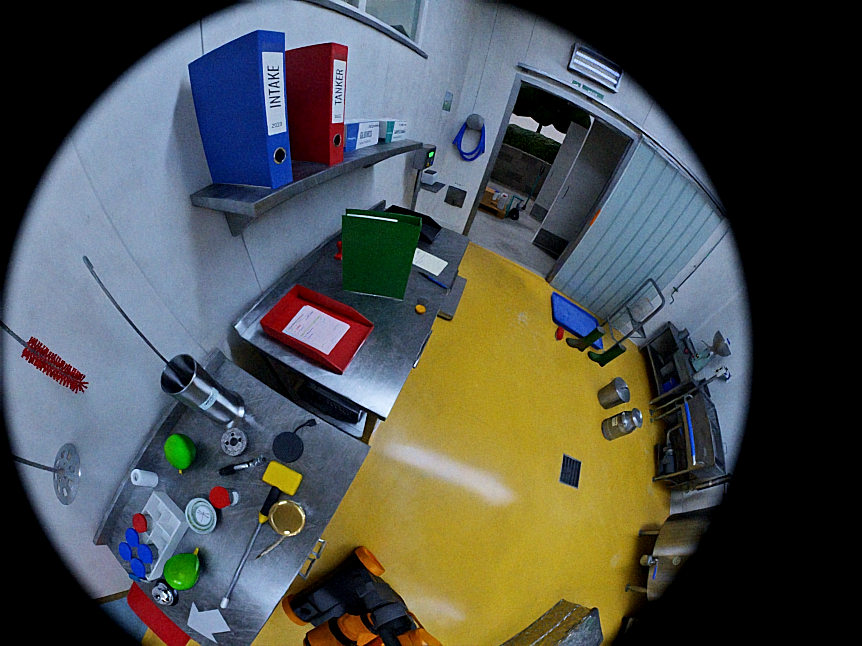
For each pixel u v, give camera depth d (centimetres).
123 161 18.9
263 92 20.4
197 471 48.0
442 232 113.9
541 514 119.2
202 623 24.7
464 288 228.8
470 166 203.6
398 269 71.4
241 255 62.4
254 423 57.5
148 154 22.6
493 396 167.1
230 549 39.0
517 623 74.6
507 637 68.8
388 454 139.9
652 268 153.4
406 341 73.7
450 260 100.1
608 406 161.7
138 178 23.9
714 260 80.1
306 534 44.5
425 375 171.9
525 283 250.6
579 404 168.4
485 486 131.3
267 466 52.1
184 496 43.6
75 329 23.6
